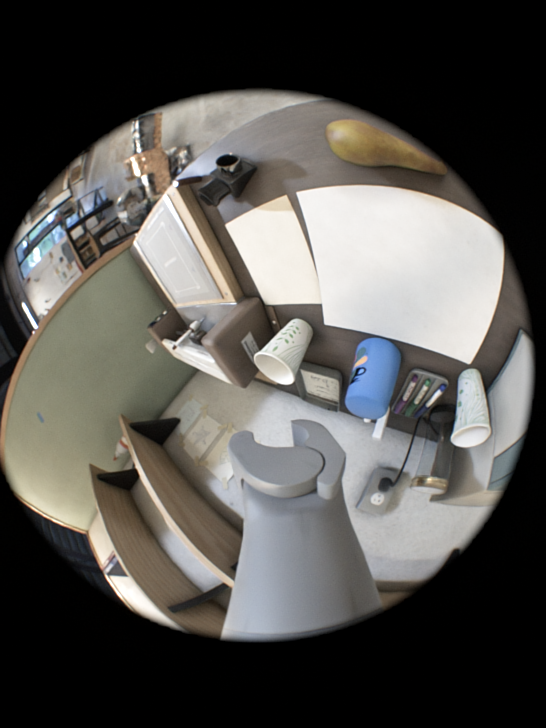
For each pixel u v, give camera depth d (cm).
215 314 42.4
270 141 7.5
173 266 35.1
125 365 60.4
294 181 12.2
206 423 65.6
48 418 29.9
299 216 16.4
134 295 56.3
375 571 11.3
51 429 30.7
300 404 57.2
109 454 56.2
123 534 24.0
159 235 27.7
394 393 29.3
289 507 6.8
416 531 14.3
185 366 85.3
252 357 35.2
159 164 42.2
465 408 10.8
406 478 27.3
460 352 12.6
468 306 8.4
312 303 27.2
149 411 73.2
